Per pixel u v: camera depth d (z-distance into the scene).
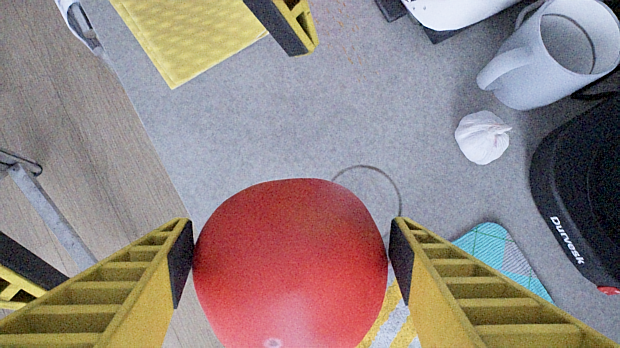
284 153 0.411
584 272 0.402
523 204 0.427
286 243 0.110
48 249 1.217
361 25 0.447
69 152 1.276
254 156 0.408
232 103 0.416
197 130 0.407
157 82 0.412
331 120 0.423
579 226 0.383
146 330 0.094
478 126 0.396
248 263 0.110
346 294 0.115
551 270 0.417
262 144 0.411
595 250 0.381
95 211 1.251
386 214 0.410
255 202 0.121
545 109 0.451
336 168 0.414
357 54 0.440
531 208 0.427
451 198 0.421
